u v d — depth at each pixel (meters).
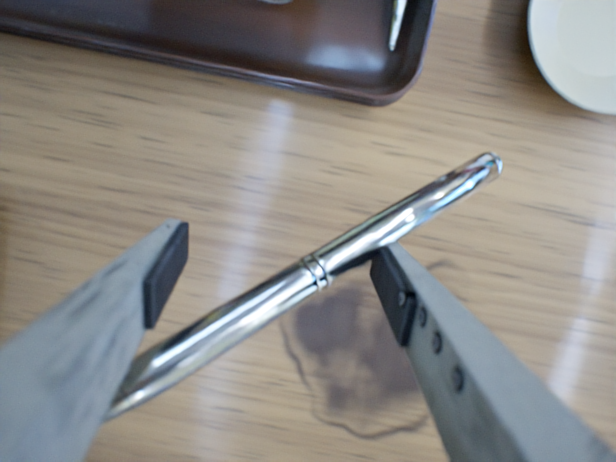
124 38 0.218
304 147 0.250
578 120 0.243
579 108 0.242
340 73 0.220
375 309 0.264
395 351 0.267
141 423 0.280
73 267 0.266
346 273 0.100
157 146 0.253
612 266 0.255
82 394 0.055
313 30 0.218
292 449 0.279
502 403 0.054
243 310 0.089
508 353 0.066
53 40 0.225
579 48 0.233
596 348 0.262
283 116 0.248
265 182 0.254
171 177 0.256
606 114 0.242
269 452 0.280
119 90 0.249
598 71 0.234
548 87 0.241
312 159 0.251
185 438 0.281
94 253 0.264
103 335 0.060
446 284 0.260
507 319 0.262
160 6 0.218
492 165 0.120
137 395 0.080
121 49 0.214
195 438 0.281
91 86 0.249
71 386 0.051
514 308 0.260
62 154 0.256
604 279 0.256
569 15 0.230
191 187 0.256
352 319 0.264
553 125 0.244
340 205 0.255
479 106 0.244
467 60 0.240
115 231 0.262
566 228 0.252
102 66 0.248
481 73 0.241
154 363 0.082
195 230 0.260
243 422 0.278
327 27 0.217
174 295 0.267
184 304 0.267
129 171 0.256
